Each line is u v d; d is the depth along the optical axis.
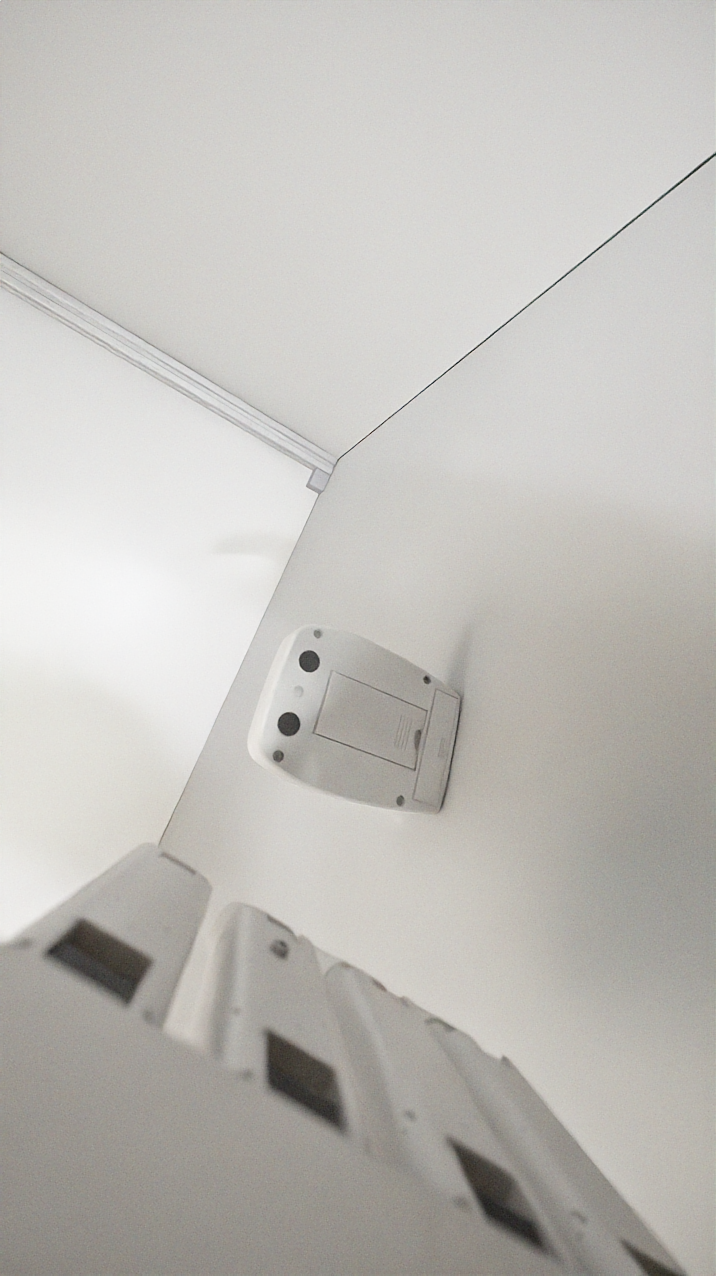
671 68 0.199
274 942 0.063
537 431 0.257
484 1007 0.145
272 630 0.669
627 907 0.121
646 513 0.168
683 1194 0.092
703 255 0.198
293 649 0.183
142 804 0.753
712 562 0.139
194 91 0.295
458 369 0.418
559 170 0.252
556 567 0.198
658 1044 0.105
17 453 0.648
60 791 0.712
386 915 0.203
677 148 0.223
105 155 0.374
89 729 0.716
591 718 0.154
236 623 0.772
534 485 0.238
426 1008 0.164
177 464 0.717
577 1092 0.114
